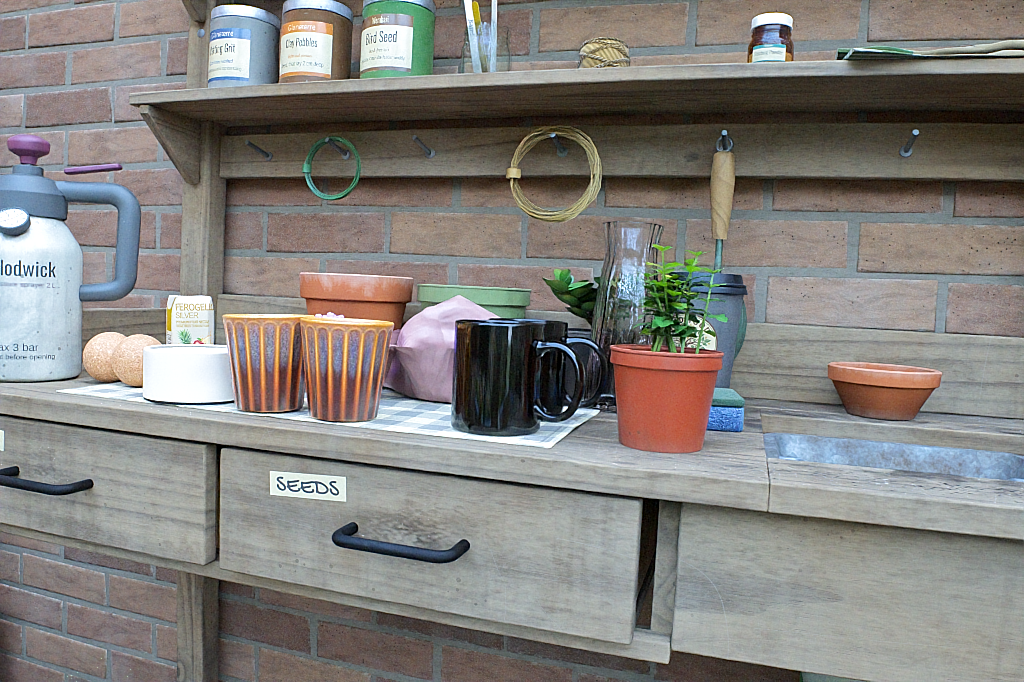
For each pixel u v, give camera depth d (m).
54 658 1.426
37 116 1.375
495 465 0.579
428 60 1.015
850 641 0.532
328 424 0.659
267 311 1.198
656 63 1.036
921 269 0.947
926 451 0.785
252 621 1.279
